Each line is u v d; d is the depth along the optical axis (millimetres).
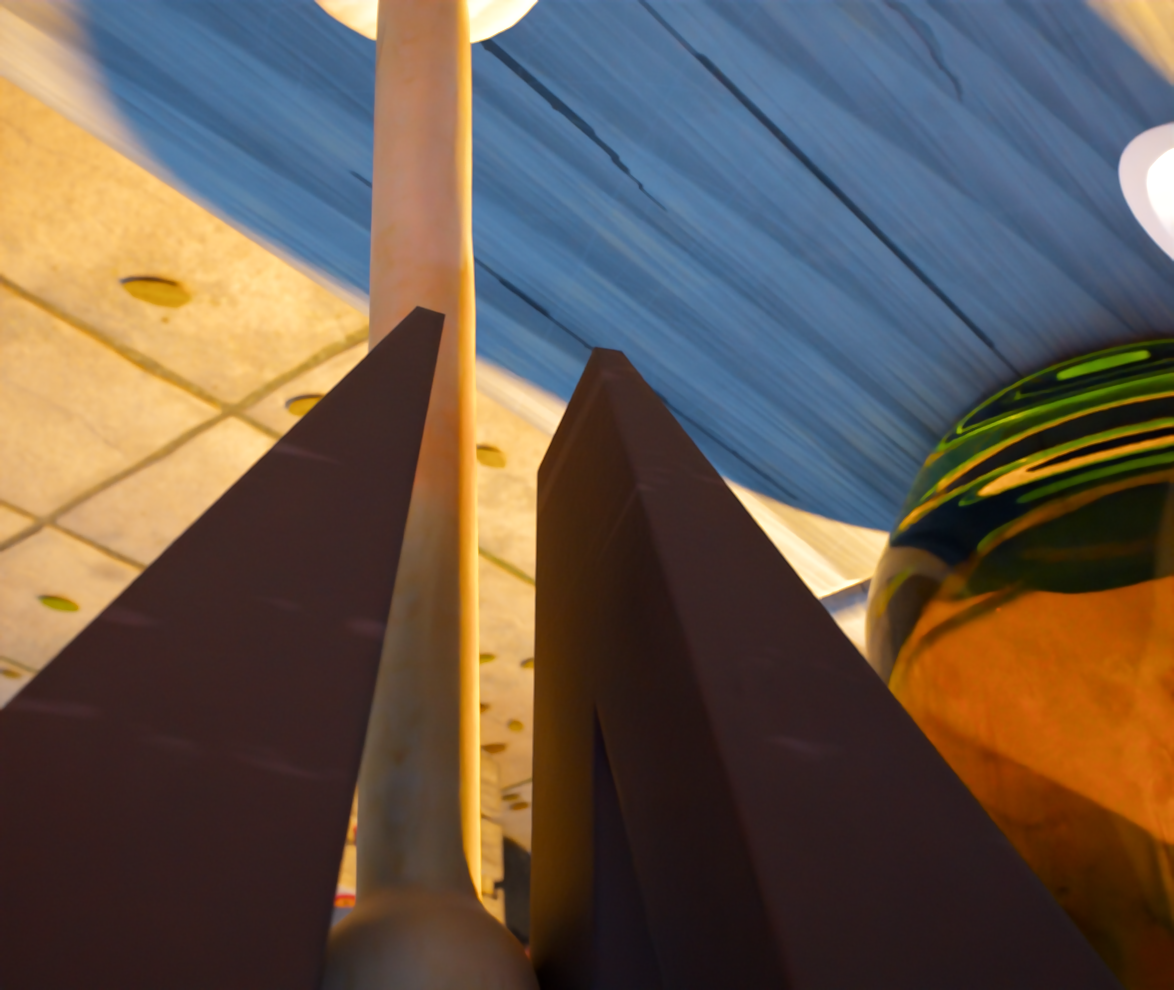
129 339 1553
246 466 1735
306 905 54
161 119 172
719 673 69
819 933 60
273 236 188
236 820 56
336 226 187
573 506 87
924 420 224
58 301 1503
